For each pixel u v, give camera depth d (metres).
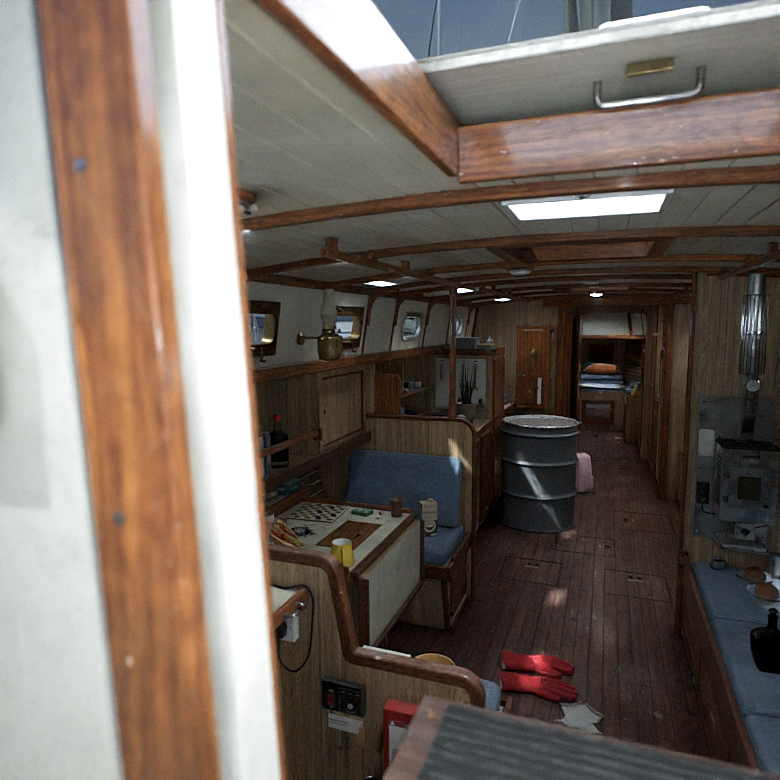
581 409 9.226
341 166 0.993
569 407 6.626
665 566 4.024
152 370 0.320
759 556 2.973
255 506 0.401
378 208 1.249
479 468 4.455
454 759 0.541
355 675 1.580
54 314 0.395
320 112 0.749
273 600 1.547
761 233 1.587
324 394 3.120
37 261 0.395
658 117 0.868
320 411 3.068
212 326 0.362
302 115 0.756
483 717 0.599
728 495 2.792
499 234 1.782
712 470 2.991
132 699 0.353
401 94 0.709
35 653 0.439
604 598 3.561
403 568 2.699
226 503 0.371
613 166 0.897
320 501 3.127
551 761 0.537
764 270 2.629
